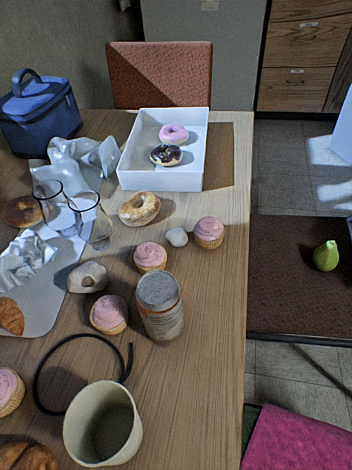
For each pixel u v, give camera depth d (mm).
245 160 777
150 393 431
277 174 1875
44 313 527
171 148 784
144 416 412
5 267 558
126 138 896
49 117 794
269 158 1990
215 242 578
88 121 984
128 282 558
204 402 418
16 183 791
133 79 1237
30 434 410
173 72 1182
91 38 1617
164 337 452
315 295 811
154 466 375
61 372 460
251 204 1719
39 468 346
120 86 1269
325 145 2035
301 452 589
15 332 485
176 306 403
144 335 489
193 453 381
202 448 383
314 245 922
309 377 1100
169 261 583
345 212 1620
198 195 703
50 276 579
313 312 780
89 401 370
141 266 537
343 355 1140
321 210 1644
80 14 1493
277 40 1842
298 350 1166
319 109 2097
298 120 2272
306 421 632
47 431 410
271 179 1849
